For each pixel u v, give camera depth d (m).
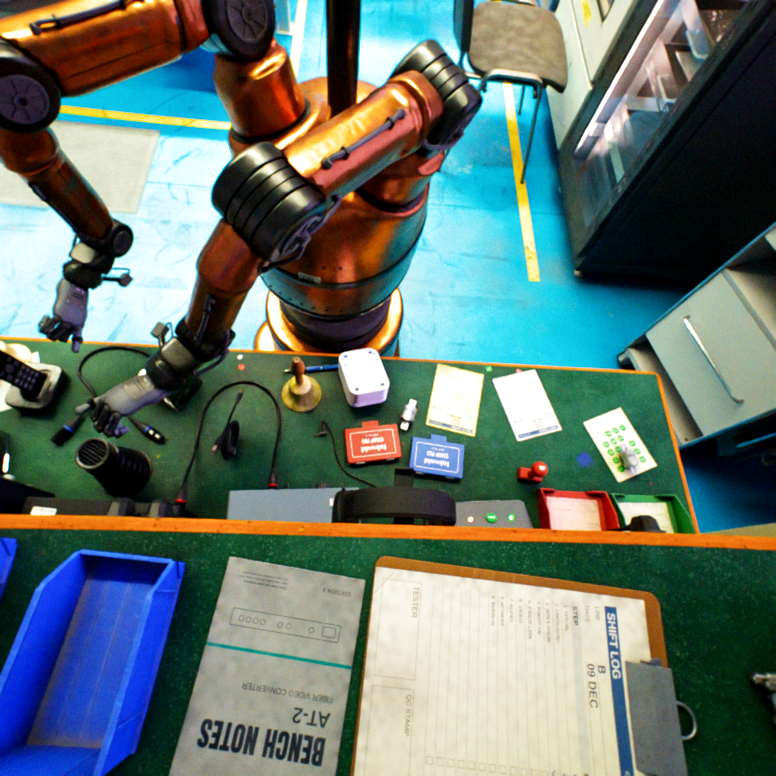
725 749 0.477
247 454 0.935
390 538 0.528
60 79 0.599
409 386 1.026
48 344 0.992
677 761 0.453
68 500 0.748
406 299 1.955
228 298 0.576
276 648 0.473
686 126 1.380
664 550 0.550
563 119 2.191
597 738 0.466
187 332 0.708
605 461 0.996
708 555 0.552
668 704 0.471
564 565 0.533
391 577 0.507
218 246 0.516
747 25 1.160
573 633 0.501
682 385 1.614
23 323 1.762
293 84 0.782
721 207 1.663
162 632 0.466
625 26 1.678
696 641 0.513
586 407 1.043
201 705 0.449
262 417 0.969
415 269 2.022
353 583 0.504
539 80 1.839
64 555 0.493
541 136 2.440
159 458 0.917
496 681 0.477
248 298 1.891
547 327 1.961
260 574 0.499
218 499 0.896
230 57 0.744
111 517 0.512
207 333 0.663
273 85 0.751
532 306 1.998
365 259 0.874
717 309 1.426
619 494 0.948
